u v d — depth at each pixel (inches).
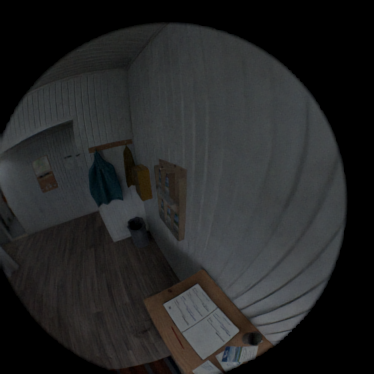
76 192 99.05
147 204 70.48
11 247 58.71
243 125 10.93
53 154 72.44
